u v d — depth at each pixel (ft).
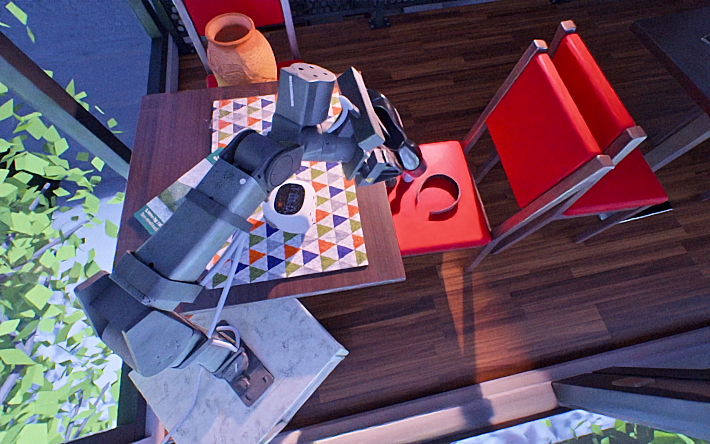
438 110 6.208
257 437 2.115
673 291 4.739
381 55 6.855
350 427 3.793
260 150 1.210
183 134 2.925
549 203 2.691
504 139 3.180
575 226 5.179
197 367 2.291
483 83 6.514
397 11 24.424
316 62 6.761
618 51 6.922
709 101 3.127
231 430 2.131
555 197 2.622
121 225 2.542
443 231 3.436
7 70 2.969
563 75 2.953
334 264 2.396
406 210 3.532
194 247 1.094
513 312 4.607
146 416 3.835
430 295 4.707
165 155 2.827
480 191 5.449
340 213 2.575
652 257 4.960
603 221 4.433
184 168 2.770
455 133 5.972
